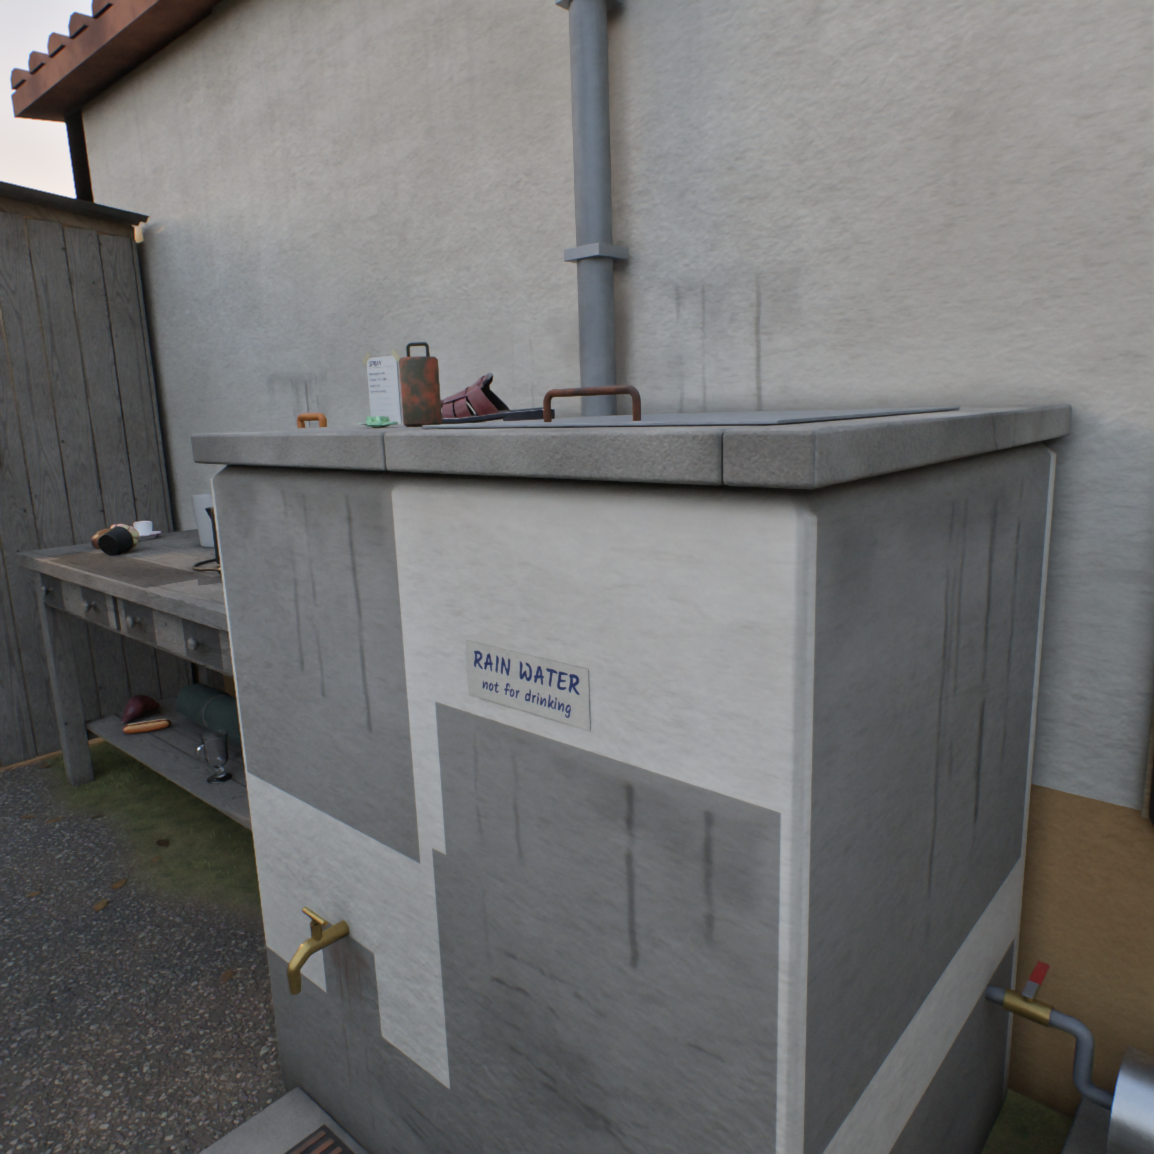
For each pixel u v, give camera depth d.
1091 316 1.290
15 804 2.915
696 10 1.635
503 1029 1.124
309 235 2.613
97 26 2.977
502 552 0.965
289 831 1.446
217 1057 1.730
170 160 3.117
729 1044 0.863
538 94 1.926
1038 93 1.287
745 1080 0.857
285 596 1.317
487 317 2.157
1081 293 1.294
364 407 2.575
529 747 0.992
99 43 2.989
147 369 3.433
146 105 3.168
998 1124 1.508
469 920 1.133
